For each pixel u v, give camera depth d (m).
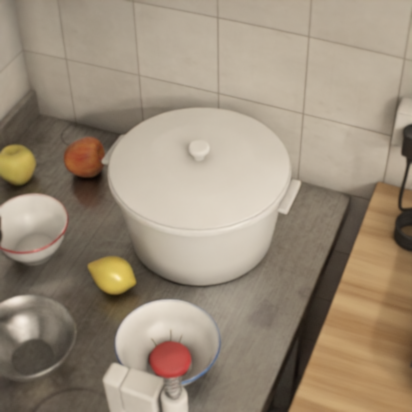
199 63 1.301
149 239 1.166
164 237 1.139
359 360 1.061
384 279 1.163
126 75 1.382
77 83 1.443
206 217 1.113
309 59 1.209
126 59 1.357
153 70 1.350
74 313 1.188
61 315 1.127
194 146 1.175
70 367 1.118
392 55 1.144
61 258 1.268
